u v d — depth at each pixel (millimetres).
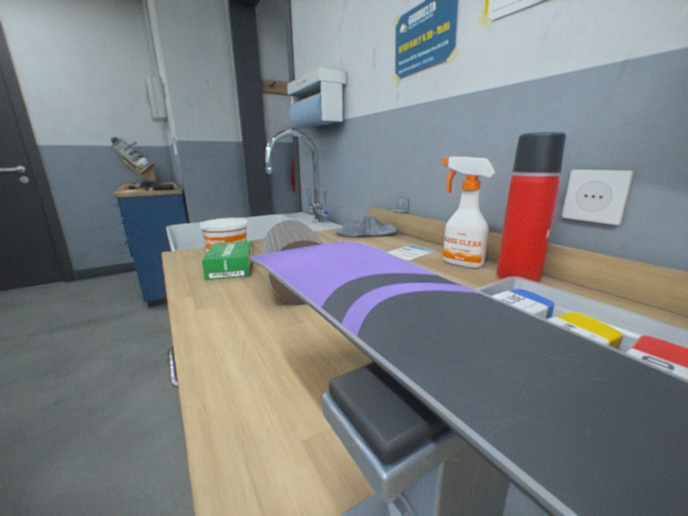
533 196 490
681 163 425
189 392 296
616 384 106
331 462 226
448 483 127
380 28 883
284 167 2675
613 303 467
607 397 100
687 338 336
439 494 126
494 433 87
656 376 109
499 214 666
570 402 98
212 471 221
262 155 2377
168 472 1148
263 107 2465
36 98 2565
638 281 463
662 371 112
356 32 978
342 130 1139
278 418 265
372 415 109
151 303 2441
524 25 564
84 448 1246
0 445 1263
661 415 93
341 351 357
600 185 500
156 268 2380
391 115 903
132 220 2222
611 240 506
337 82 1046
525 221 505
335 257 241
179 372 324
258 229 1434
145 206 2242
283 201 2747
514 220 517
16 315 2329
